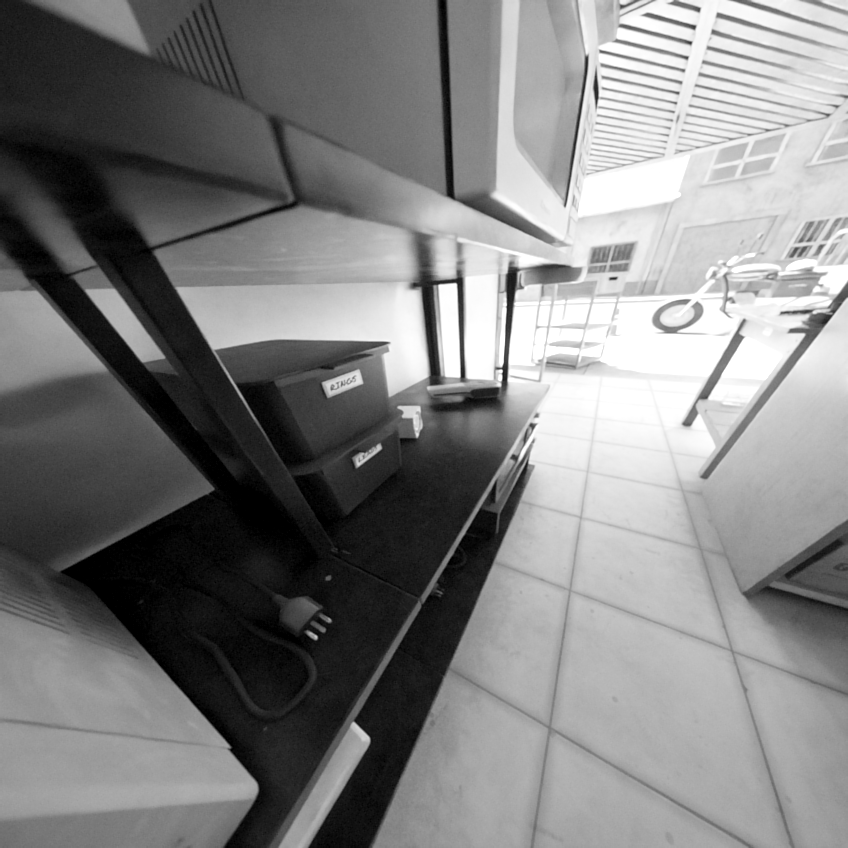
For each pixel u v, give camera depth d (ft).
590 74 1.285
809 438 2.131
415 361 3.605
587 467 4.130
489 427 2.273
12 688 0.414
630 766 1.586
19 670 0.457
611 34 1.630
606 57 4.389
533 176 0.971
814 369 2.267
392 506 1.508
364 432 1.415
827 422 2.017
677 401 6.015
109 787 0.375
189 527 1.450
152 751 0.493
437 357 3.876
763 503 2.413
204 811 0.501
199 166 0.249
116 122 0.205
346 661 0.880
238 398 0.775
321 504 1.321
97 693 0.538
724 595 2.380
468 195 0.775
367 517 1.446
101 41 0.192
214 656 0.906
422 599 1.075
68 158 0.201
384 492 1.619
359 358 1.096
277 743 0.727
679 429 4.940
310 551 1.231
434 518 1.407
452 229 0.629
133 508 1.529
